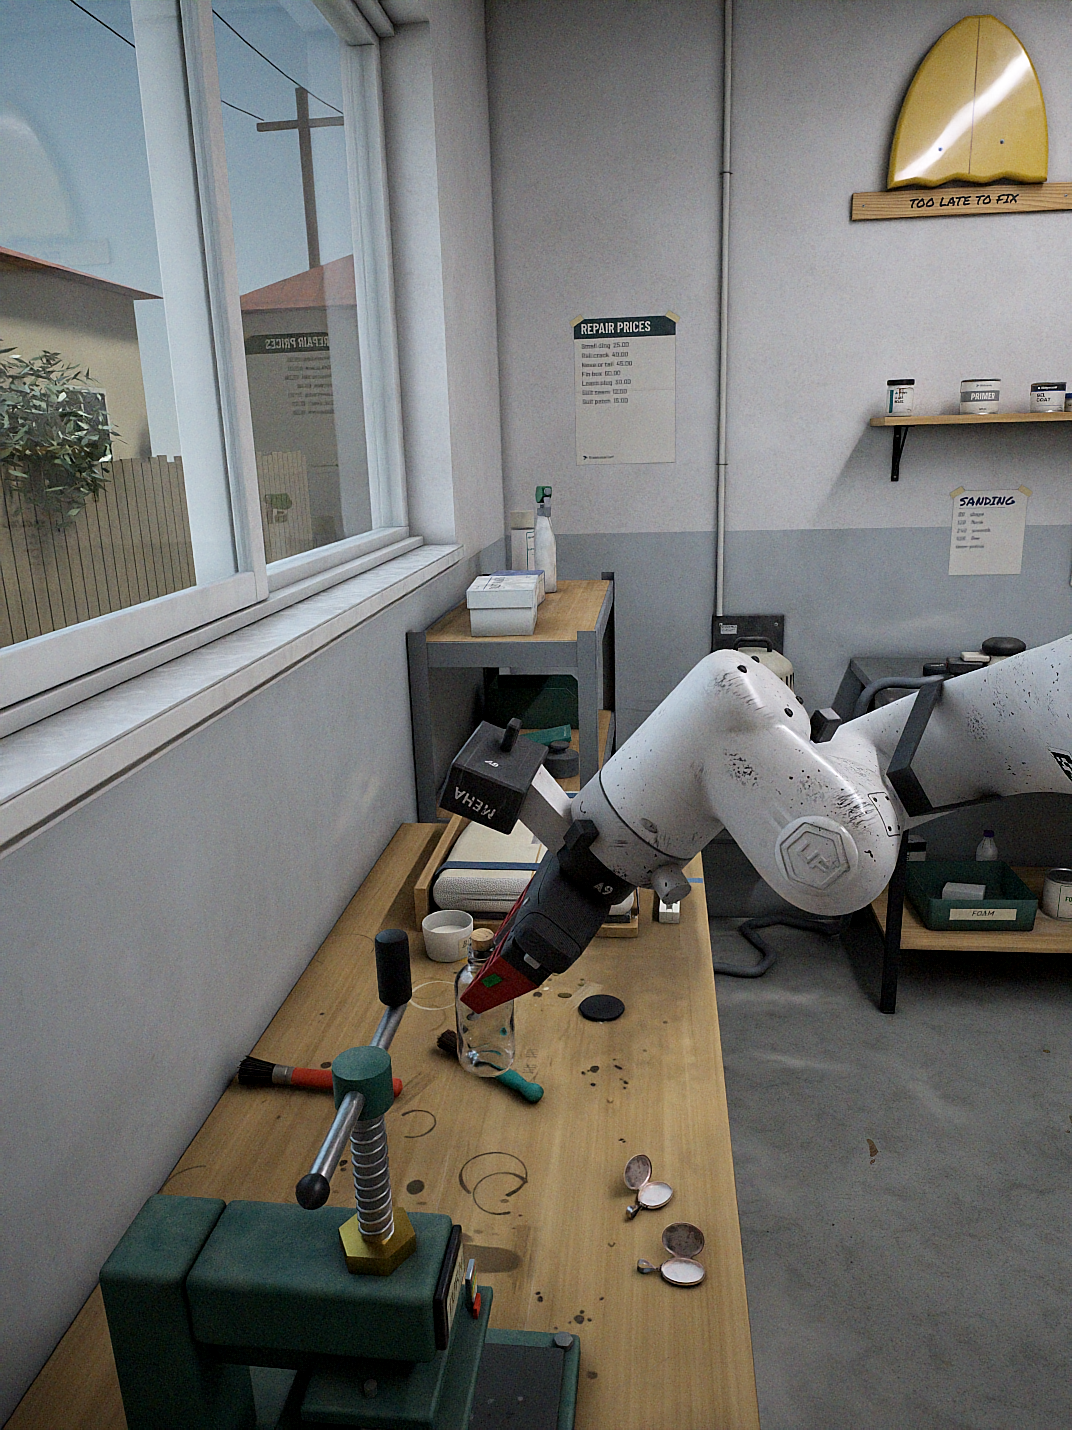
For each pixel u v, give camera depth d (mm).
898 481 2983
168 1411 615
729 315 2918
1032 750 527
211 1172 982
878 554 3045
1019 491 2949
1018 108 2648
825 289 2868
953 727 567
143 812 936
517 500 3133
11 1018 742
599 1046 1169
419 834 1825
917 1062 2593
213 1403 628
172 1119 991
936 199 2761
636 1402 732
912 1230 2045
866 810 498
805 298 2881
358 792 1613
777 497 3037
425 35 2106
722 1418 717
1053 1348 1767
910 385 2785
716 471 3039
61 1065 805
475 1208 926
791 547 3071
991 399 2748
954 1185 2164
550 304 2968
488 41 2802
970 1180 2176
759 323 2914
